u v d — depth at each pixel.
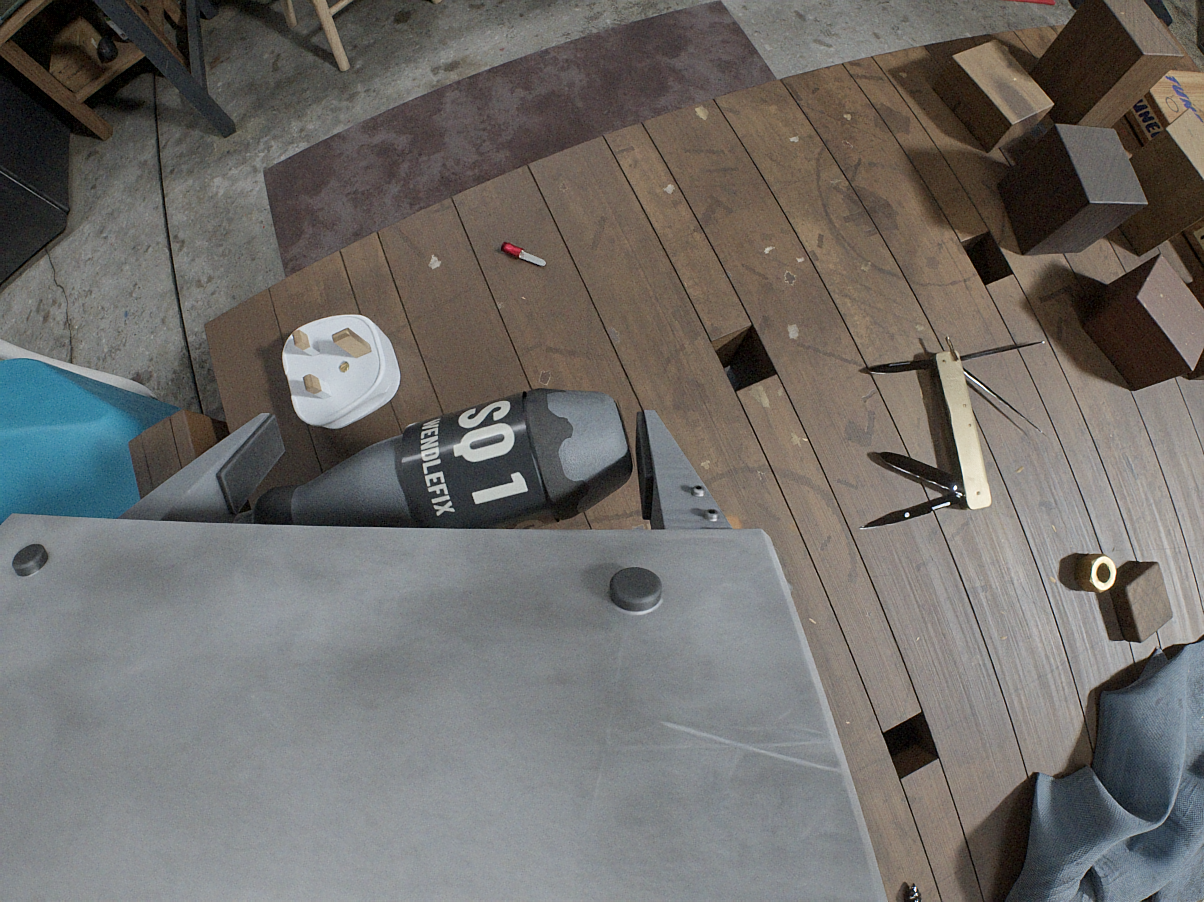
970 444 0.259
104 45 1.116
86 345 1.260
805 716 0.055
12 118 1.051
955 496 0.262
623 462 0.147
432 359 0.285
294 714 0.054
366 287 0.291
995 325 0.275
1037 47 0.296
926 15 1.271
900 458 0.264
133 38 0.897
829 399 0.274
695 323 0.281
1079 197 0.223
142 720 0.051
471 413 0.147
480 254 0.291
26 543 0.073
